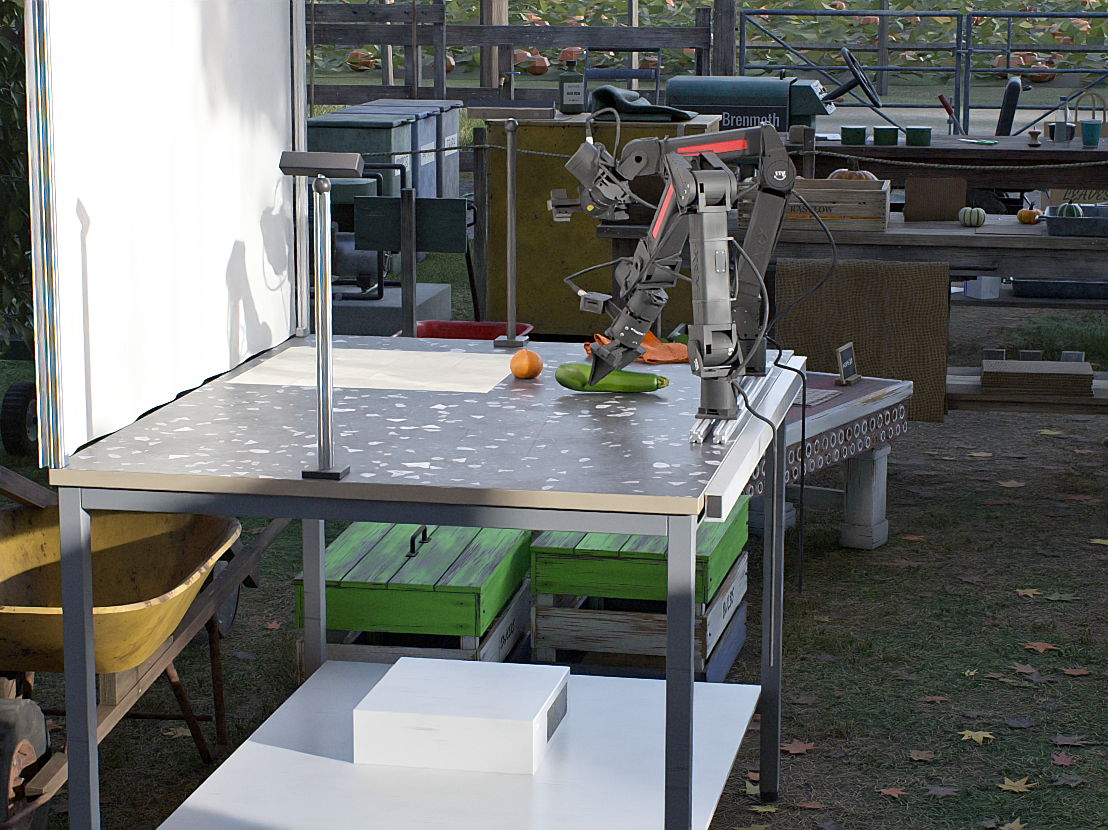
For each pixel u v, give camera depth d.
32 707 4.760
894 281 7.840
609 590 5.706
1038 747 5.514
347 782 4.583
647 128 10.449
